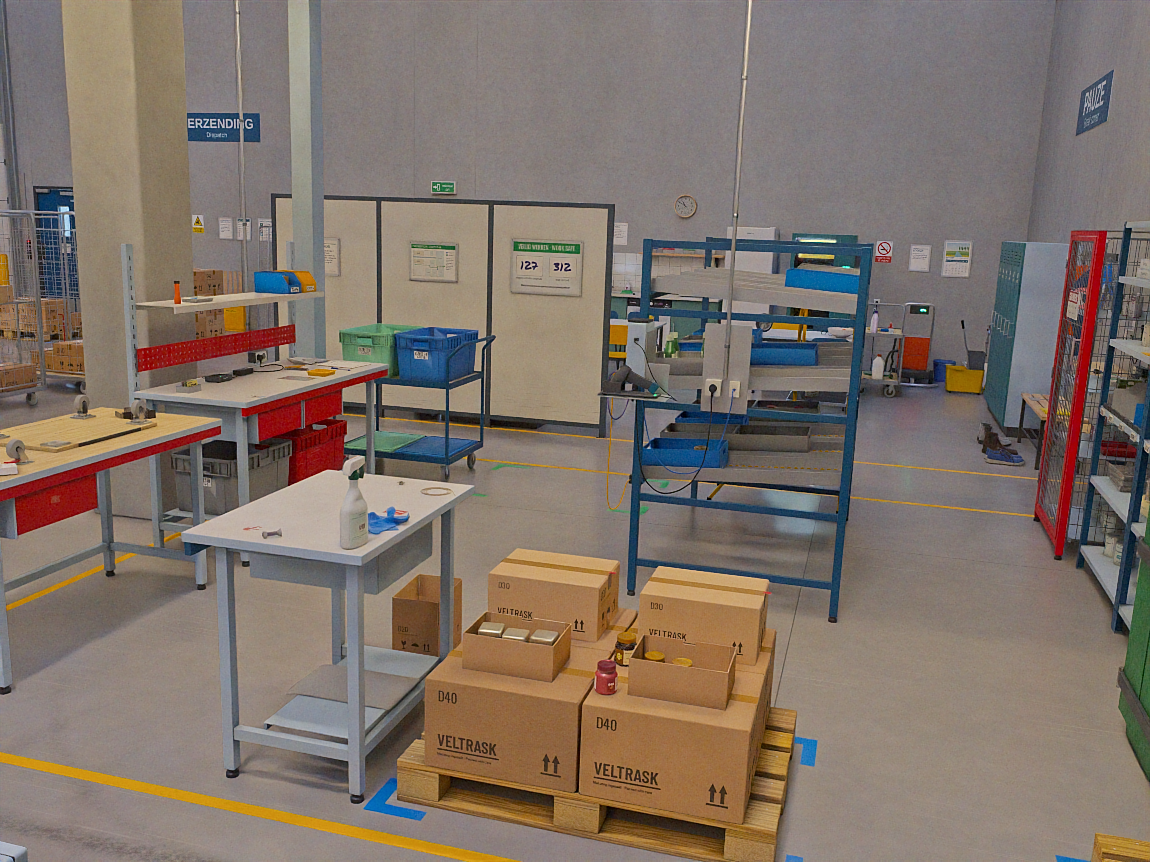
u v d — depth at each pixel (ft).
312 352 24.132
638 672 10.223
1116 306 18.458
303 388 18.693
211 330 45.028
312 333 24.038
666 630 11.290
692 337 20.426
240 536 10.448
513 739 10.380
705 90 44.638
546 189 47.407
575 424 29.754
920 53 42.034
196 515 16.459
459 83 47.598
